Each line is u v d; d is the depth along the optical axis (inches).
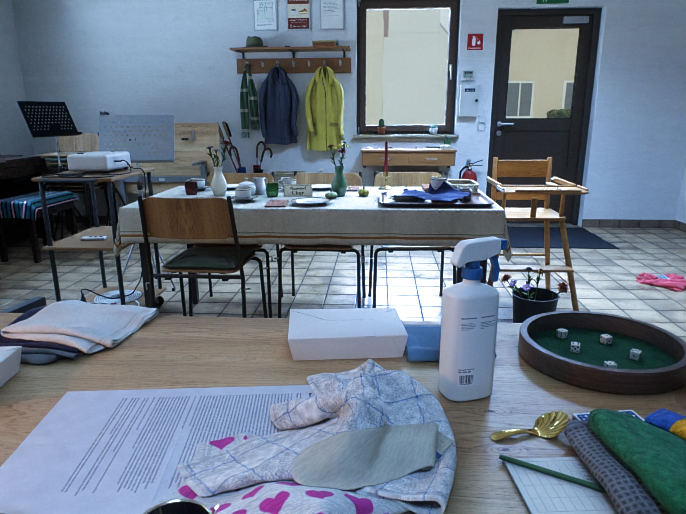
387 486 24.52
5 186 203.35
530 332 41.58
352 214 99.70
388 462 25.96
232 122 224.70
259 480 24.48
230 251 113.13
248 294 144.53
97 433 30.04
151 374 36.87
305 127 223.25
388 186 125.38
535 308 106.66
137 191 223.00
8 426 30.82
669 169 218.00
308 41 214.36
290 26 212.88
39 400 33.60
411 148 217.40
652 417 28.04
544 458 27.37
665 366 36.86
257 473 24.74
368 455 25.49
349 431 25.55
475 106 214.07
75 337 40.46
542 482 25.60
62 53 221.94
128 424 30.89
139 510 24.19
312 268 168.36
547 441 29.13
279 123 219.22
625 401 33.10
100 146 141.02
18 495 25.18
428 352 38.28
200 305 136.44
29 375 36.83
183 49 218.34
